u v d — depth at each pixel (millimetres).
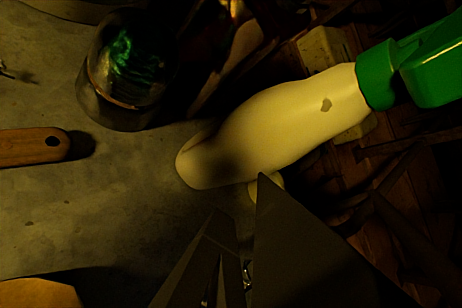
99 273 193
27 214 174
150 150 242
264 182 70
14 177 174
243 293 77
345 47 1528
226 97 323
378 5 3285
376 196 869
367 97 120
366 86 117
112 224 207
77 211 193
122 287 201
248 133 154
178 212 246
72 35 219
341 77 125
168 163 251
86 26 228
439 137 1487
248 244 293
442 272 425
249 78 1253
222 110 313
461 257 3172
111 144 220
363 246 1495
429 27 126
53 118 196
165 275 225
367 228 1784
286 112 141
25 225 172
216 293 74
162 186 242
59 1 196
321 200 1408
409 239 555
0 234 164
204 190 271
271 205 54
